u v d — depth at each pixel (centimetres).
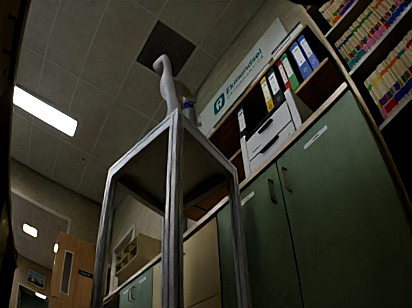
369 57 103.7
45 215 663.1
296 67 166.3
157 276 179.2
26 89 318.9
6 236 117.2
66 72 315.4
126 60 316.4
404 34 93.1
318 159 98.4
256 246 111.7
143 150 107.1
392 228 62.9
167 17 284.7
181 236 73.4
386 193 68.5
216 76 316.5
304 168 103.3
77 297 363.6
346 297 68.4
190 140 105.0
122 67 322.4
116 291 241.9
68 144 402.5
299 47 156.4
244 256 99.8
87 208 489.3
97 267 91.1
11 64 59.9
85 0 256.1
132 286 205.0
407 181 96.8
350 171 83.7
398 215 62.3
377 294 59.4
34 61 294.6
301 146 108.5
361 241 71.3
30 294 1032.9
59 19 264.5
